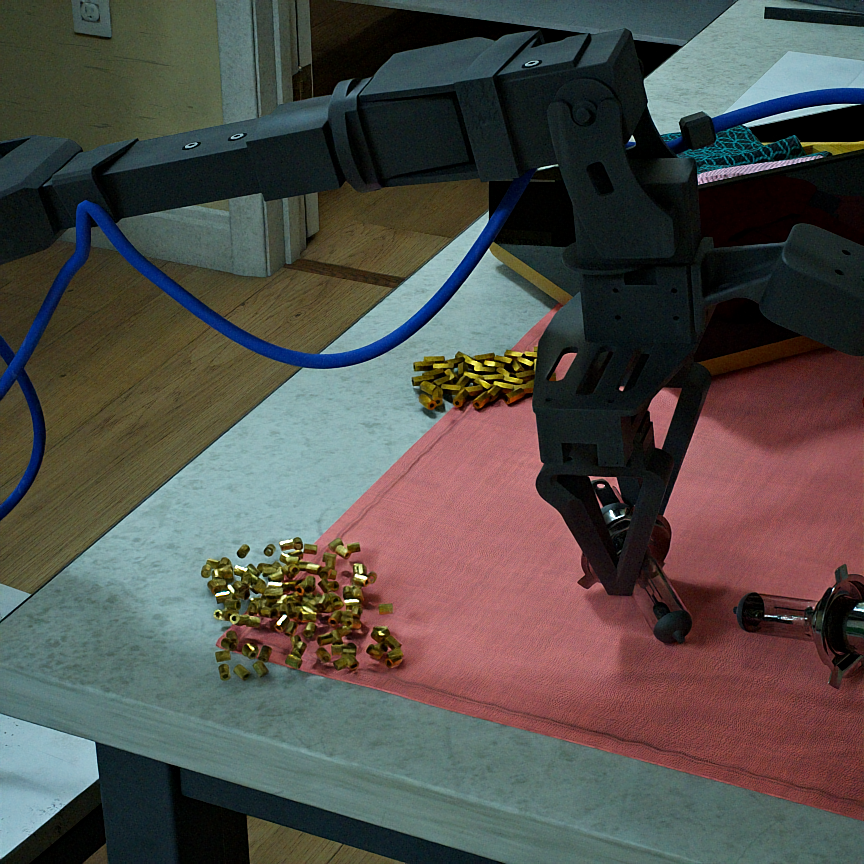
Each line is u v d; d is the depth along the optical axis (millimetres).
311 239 3601
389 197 3760
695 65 1584
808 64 1580
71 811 1112
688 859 794
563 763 845
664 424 1090
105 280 3465
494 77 829
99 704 896
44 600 955
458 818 835
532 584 959
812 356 1155
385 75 877
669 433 941
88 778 1129
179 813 955
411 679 895
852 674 890
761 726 863
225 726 871
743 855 795
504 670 900
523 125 837
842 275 840
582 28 3857
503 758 849
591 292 872
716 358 1118
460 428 1089
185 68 3366
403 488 1035
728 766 840
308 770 859
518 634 924
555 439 837
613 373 853
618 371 854
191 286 3440
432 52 890
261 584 941
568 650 912
